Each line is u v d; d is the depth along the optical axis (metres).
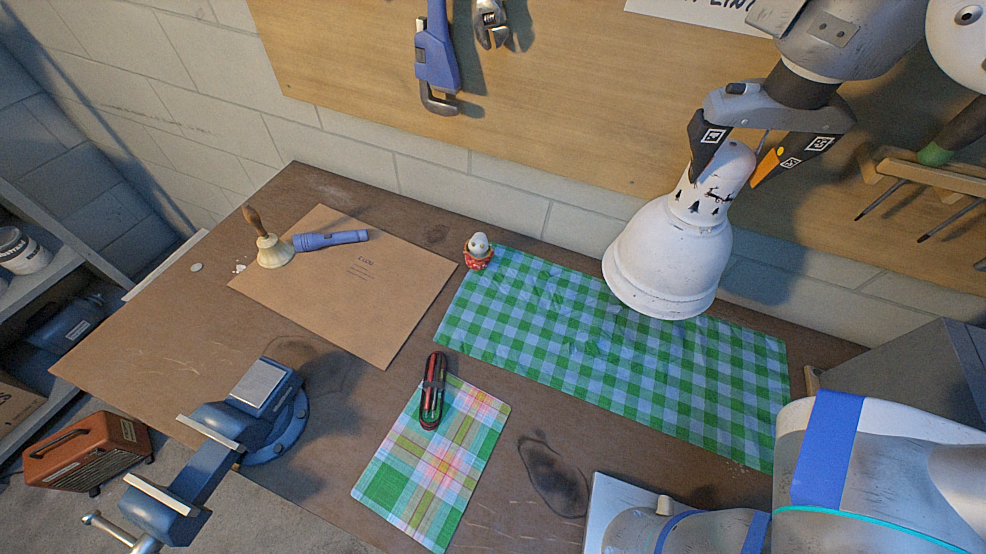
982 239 0.552
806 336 0.809
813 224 0.631
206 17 0.821
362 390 0.696
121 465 1.306
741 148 0.465
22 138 1.342
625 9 0.509
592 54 0.566
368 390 0.697
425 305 0.807
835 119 0.369
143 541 0.495
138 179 1.628
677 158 0.635
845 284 0.713
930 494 0.237
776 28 0.318
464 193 0.923
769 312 0.836
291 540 1.257
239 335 0.751
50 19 1.033
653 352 0.769
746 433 0.681
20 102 1.309
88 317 1.470
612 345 0.773
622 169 0.690
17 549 1.211
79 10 0.961
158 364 0.708
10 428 1.302
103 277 1.730
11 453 1.290
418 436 0.651
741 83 0.372
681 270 0.556
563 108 0.646
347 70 0.759
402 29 0.651
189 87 1.024
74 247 1.261
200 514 0.519
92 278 1.683
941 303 0.669
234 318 0.773
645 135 0.627
